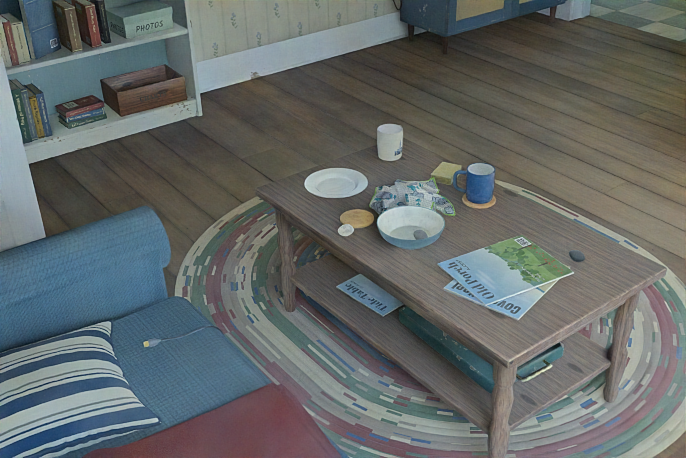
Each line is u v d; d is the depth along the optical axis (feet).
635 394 7.888
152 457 5.296
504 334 6.338
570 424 7.572
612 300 6.685
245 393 5.859
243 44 14.795
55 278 6.361
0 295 6.155
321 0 15.404
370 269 7.174
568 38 16.592
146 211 6.869
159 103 13.312
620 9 18.113
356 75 15.144
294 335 8.770
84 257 6.479
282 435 5.412
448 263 7.116
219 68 14.652
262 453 5.310
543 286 6.827
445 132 12.990
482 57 15.782
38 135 12.385
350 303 8.394
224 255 10.097
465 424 7.603
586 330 8.715
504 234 7.553
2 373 5.579
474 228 7.653
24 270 6.263
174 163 12.295
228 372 6.052
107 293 6.690
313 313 9.087
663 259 9.859
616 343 7.453
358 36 16.201
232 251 10.168
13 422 5.233
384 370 8.274
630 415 7.671
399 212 7.692
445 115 13.546
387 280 7.017
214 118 13.653
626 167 11.859
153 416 5.469
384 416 7.717
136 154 12.578
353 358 8.431
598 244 7.376
